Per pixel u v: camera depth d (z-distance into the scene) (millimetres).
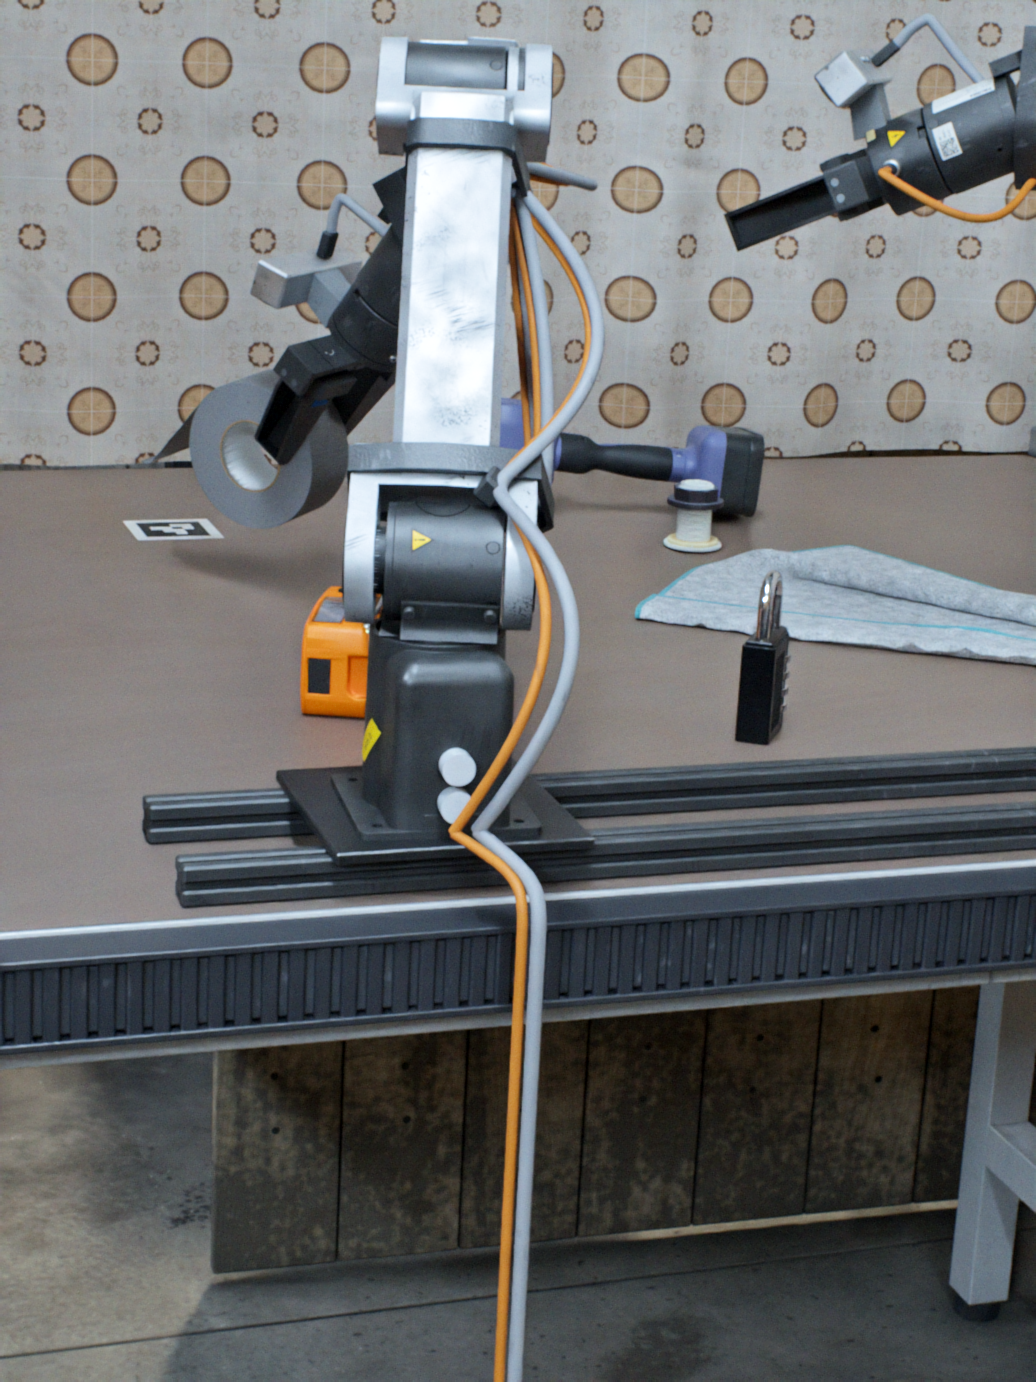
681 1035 2703
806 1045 2750
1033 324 2413
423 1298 2629
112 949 1162
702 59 2237
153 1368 2477
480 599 1232
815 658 1690
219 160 2143
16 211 2108
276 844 1297
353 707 1503
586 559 1930
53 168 2099
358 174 2161
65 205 2108
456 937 1206
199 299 2174
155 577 1813
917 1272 2731
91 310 2138
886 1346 2582
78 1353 2496
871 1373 2532
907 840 1323
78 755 1420
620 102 2243
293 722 1498
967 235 2381
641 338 2294
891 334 2388
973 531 2092
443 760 1223
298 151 2150
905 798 1417
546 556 1193
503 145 1294
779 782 1388
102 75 2086
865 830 1309
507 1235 1228
